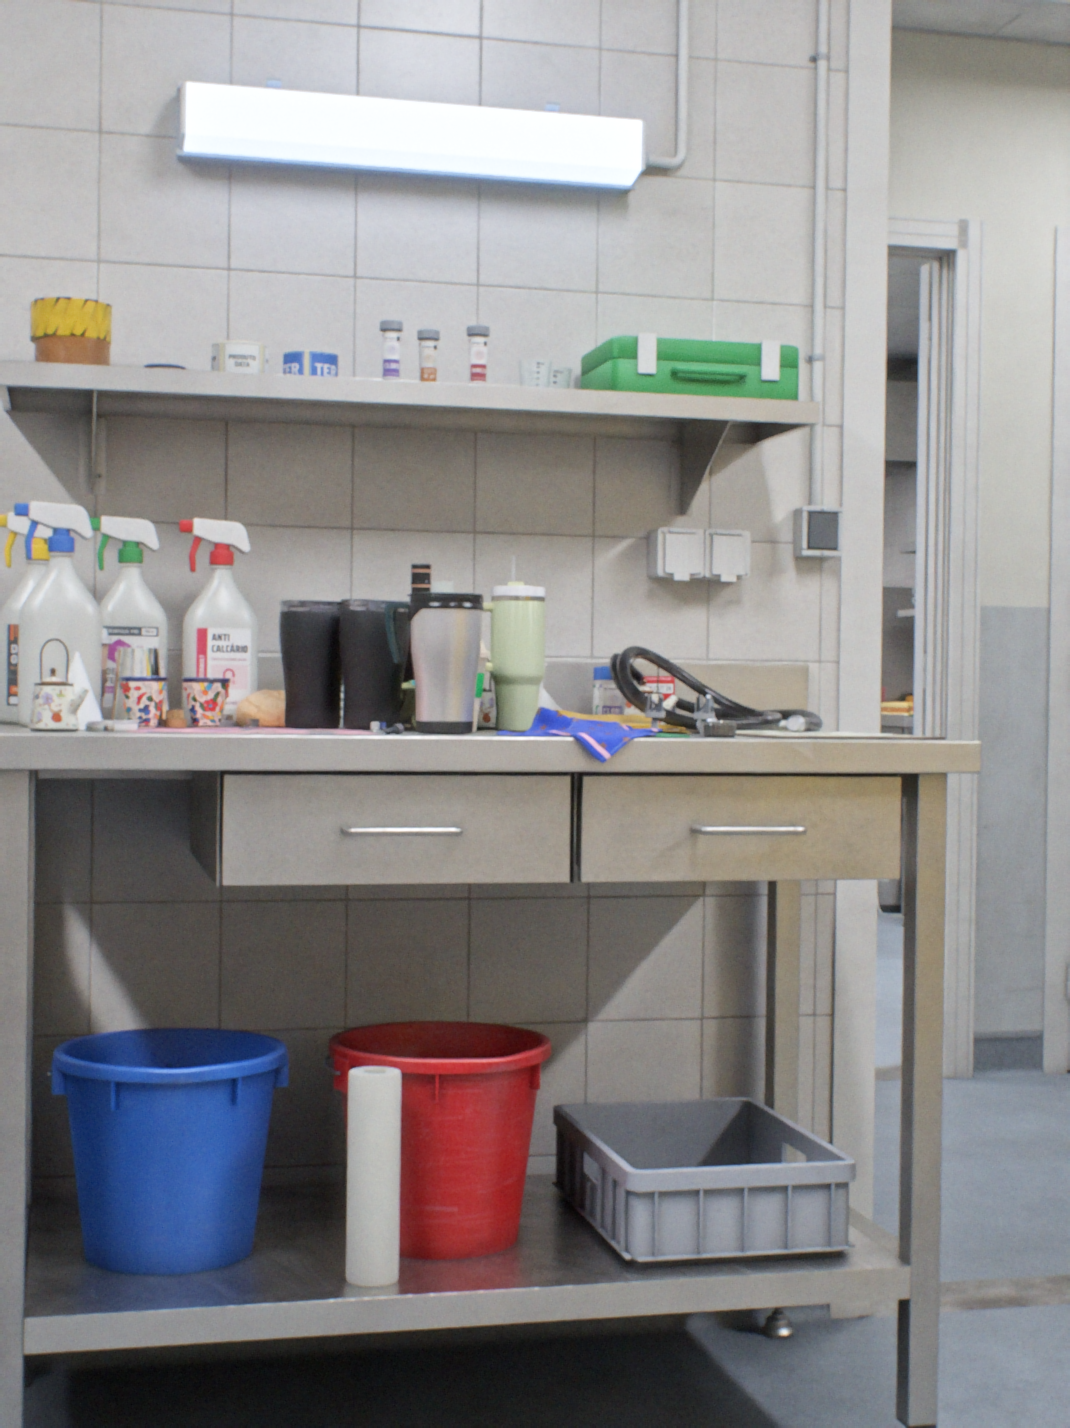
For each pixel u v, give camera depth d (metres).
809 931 2.994
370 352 2.826
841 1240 2.458
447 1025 2.651
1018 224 4.933
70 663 2.414
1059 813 4.973
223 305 2.777
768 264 2.966
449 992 2.865
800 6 2.972
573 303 2.895
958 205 4.895
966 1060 4.921
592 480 2.906
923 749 2.386
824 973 3.001
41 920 2.729
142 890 2.760
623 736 2.298
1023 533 4.947
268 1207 2.655
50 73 2.717
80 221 2.729
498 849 2.295
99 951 2.748
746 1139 2.825
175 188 2.759
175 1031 2.571
